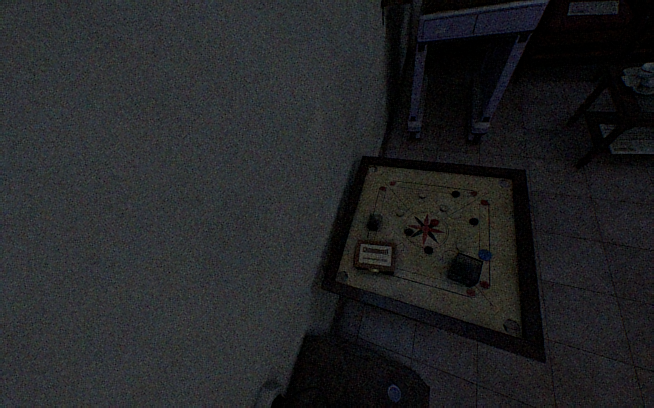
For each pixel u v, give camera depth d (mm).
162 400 347
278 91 492
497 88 1439
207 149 350
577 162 1544
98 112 227
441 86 2273
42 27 186
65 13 196
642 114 1157
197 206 350
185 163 320
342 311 1405
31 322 207
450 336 1215
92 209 234
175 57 285
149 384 323
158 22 262
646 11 1457
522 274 740
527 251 771
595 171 1484
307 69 590
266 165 494
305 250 770
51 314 218
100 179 236
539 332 657
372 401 745
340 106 860
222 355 460
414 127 1830
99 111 227
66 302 227
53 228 210
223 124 370
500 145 1756
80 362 245
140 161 268
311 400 784
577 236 1317
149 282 300
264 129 469
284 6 465
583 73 1931
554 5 1542
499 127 1846
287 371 793
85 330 245
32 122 189
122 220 261
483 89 1809
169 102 287
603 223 1320
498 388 1070
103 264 250
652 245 1213
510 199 895
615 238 1268
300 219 695
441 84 2288
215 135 360
